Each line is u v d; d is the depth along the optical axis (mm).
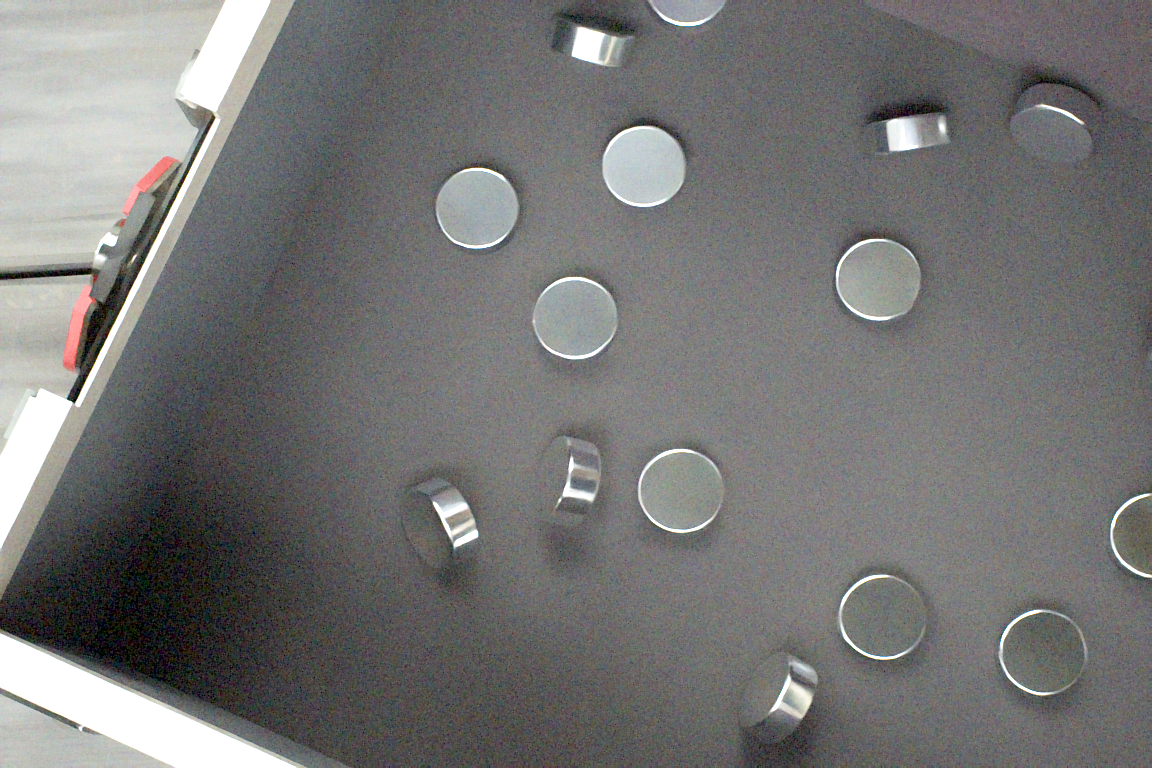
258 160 686
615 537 750
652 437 754
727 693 743
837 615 739
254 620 748
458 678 744
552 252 763
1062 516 749
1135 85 739
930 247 762
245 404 757
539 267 762
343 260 763
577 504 730
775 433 754
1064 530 748
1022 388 755
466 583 749
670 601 747
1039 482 751
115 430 664
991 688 742
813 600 746
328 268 763
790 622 746
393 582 749
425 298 761
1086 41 721
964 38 766
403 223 765
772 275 761
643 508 742
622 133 759
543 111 769
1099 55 727
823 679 743
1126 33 702
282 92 679
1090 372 755
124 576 750
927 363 756
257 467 754
